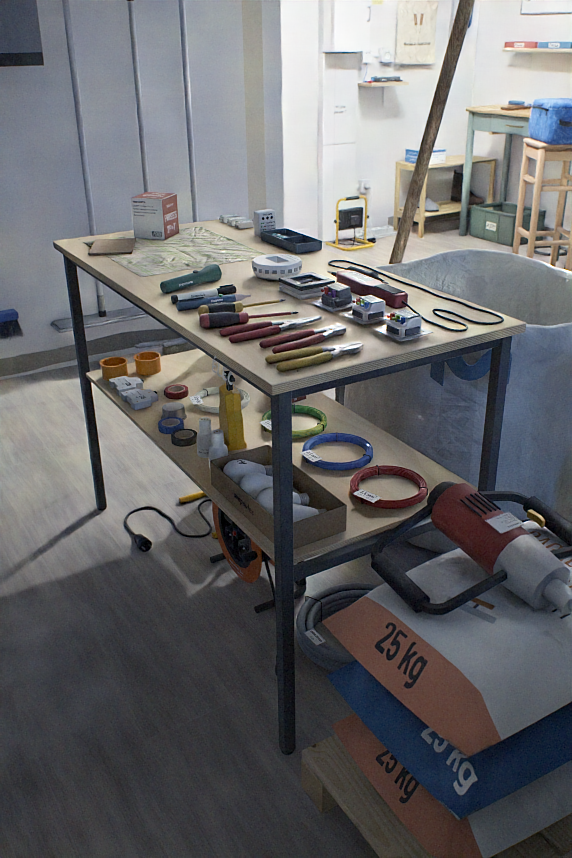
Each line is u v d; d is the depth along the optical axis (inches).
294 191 203.30
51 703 66.98
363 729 54.95
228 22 127.34
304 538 56.78
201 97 129.51
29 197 121.61
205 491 64.35
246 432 73.26
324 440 71.17
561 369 75.41
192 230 84.44
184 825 56.55
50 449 107.76
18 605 78.49
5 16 107.21
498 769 46.25
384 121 209.34
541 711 44.75
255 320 58.20
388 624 48.22
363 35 189.55
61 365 133.90
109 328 135.86
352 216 202.18
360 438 70.67
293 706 60.05
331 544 57.20
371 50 198.98
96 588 80.74
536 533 55.81
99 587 80.88
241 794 58.79
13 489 98.44
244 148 136.49
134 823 56.74
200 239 80.77
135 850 54.87
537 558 47.62
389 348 52.80
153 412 77.33
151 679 69.32
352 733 55.55
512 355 71.67
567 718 48.76
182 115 128.99
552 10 192.30
